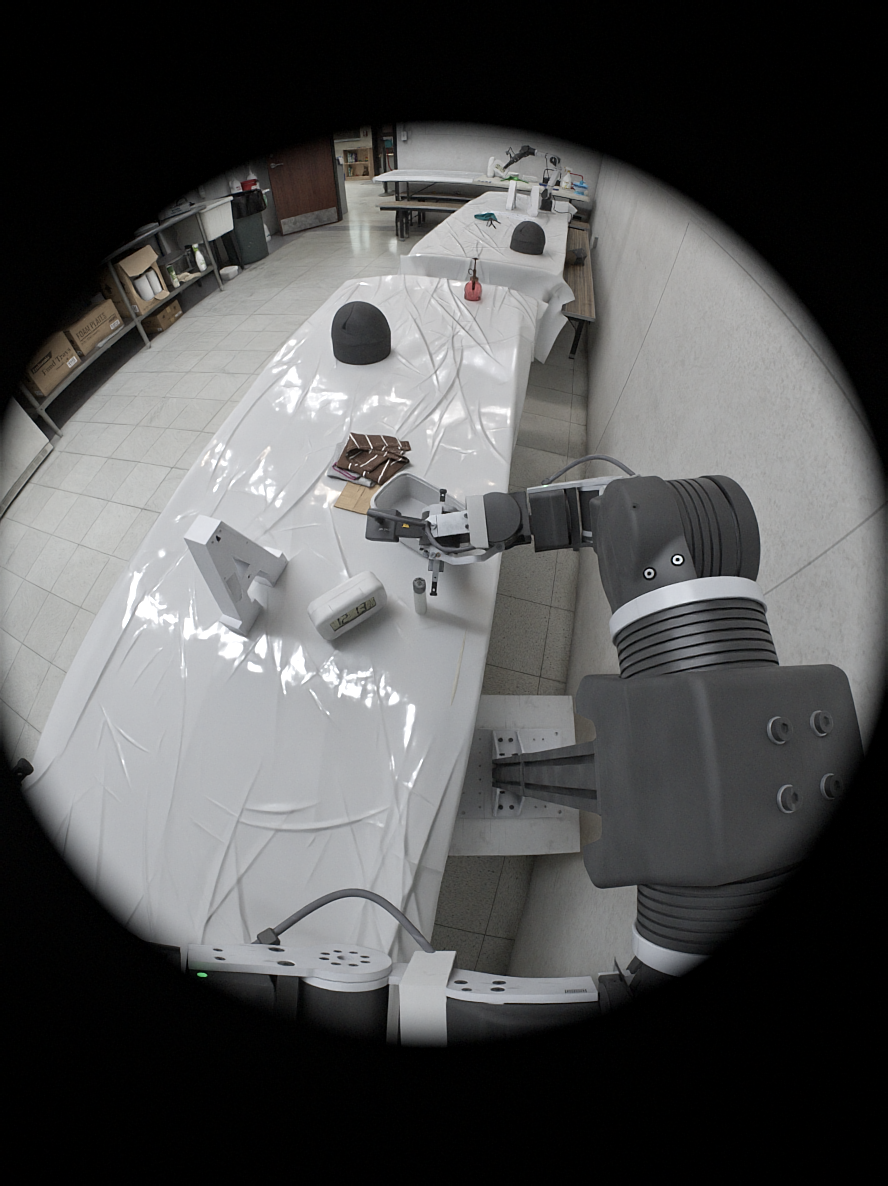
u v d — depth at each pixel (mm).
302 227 4068
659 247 1066
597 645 1133
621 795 191
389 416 948
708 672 148
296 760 568
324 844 509
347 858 500
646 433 1066
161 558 734
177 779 540
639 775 176
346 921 453
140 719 583
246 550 596
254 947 167
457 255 1576
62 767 521
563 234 1881
